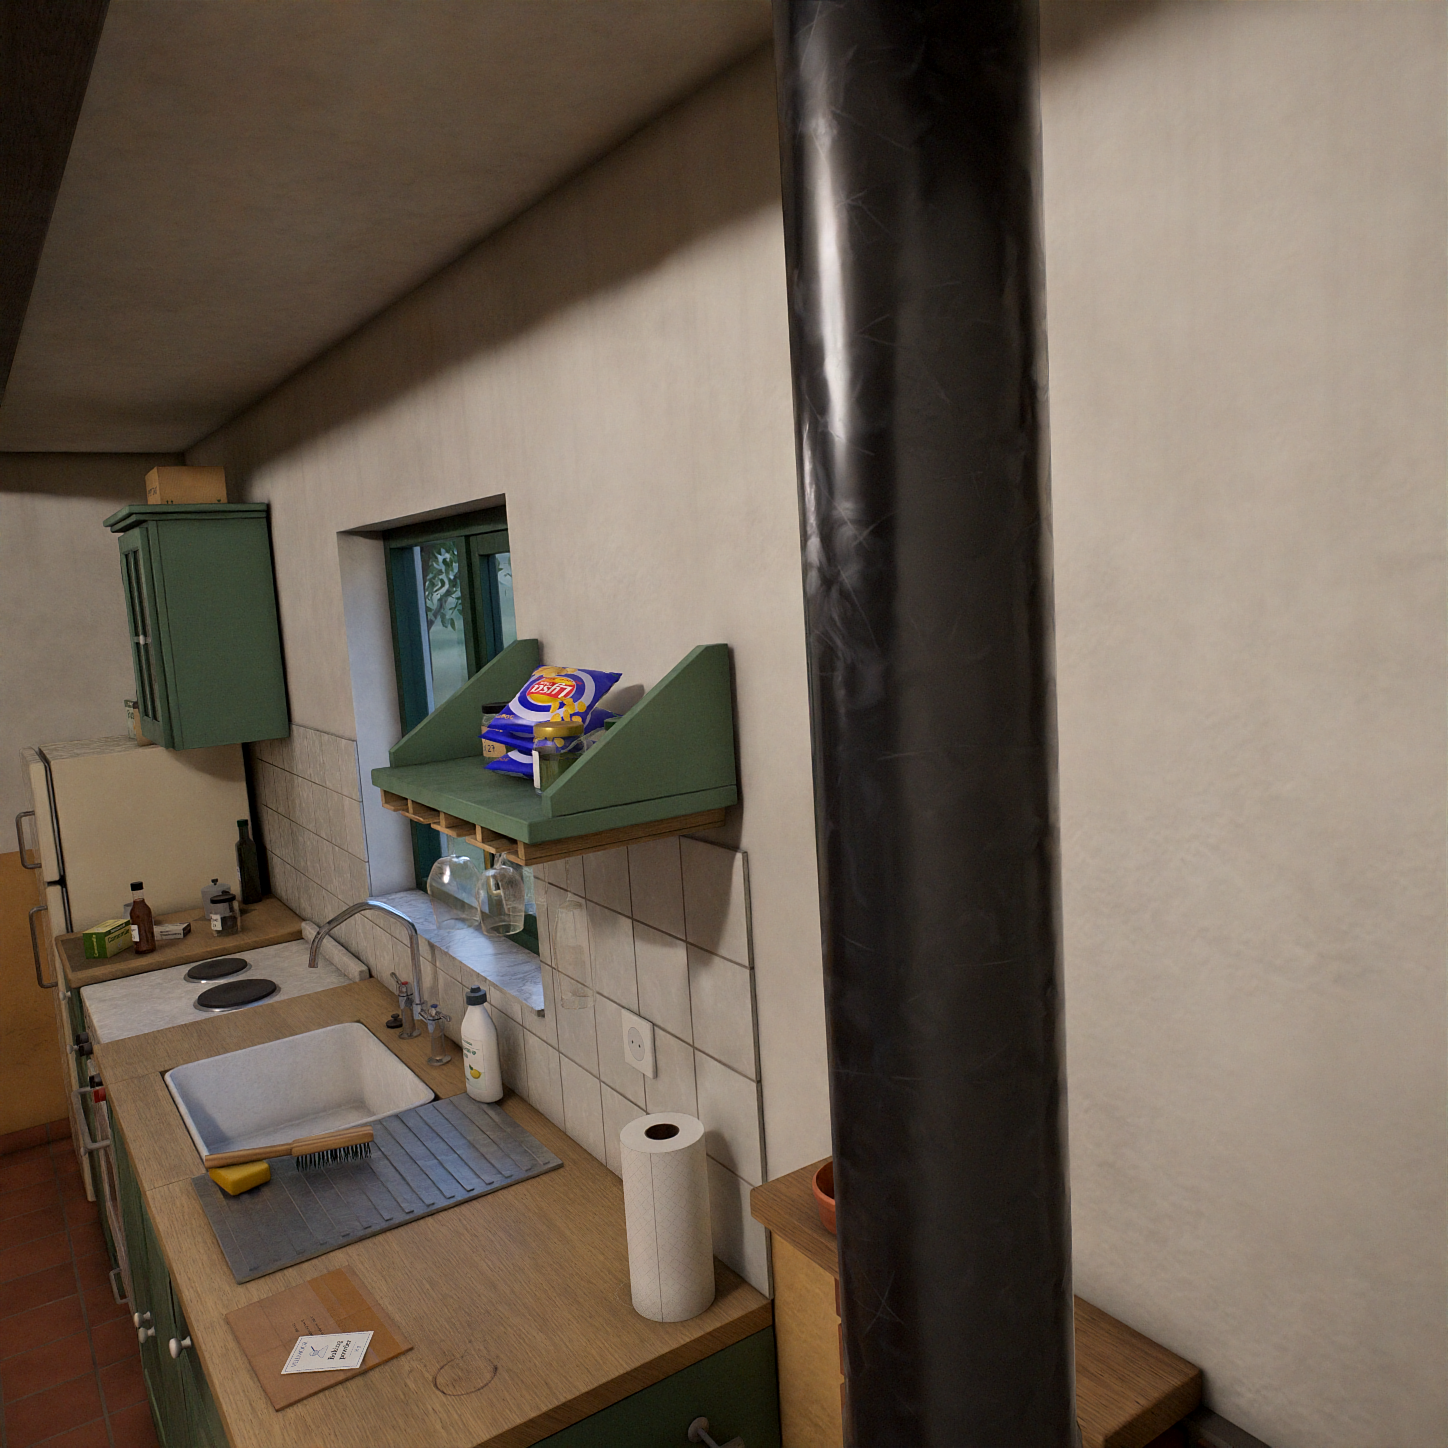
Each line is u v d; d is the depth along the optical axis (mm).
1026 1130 549
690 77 1310
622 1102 1812
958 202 492
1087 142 923
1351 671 799
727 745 1423
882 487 511
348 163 1505
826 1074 1367
